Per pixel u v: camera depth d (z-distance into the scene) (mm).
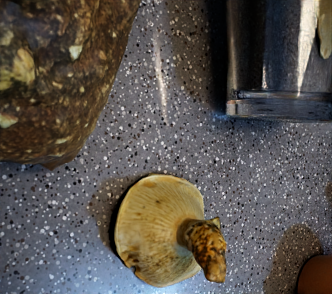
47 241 199
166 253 213
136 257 217
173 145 243
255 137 284
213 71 261
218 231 201
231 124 271
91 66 143
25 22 118
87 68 141
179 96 245
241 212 277
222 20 265
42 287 198
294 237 310
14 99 128
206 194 259
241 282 278
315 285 296
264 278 291
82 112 150
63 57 131
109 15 141
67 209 205
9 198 189
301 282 307
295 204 311
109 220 219
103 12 138
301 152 314
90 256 213
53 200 201
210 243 196
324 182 332
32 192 195
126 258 222
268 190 293
